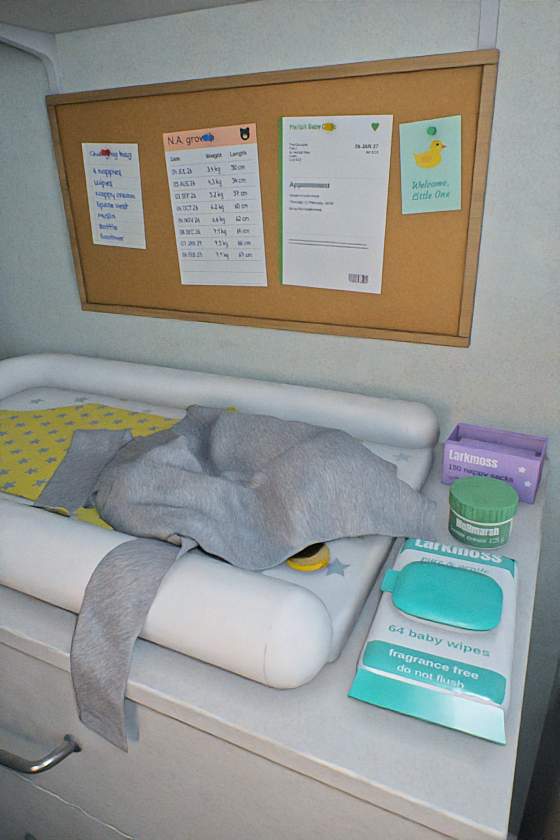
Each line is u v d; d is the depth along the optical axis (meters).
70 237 0.941
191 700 0.422
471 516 0.560
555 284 0.677
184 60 0.764
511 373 0.738
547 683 0.895
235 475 0.622
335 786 0.379
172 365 0.974
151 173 0.836
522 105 0.623
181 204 0.833
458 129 0.645
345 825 0.411
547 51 0.596
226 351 0.915
